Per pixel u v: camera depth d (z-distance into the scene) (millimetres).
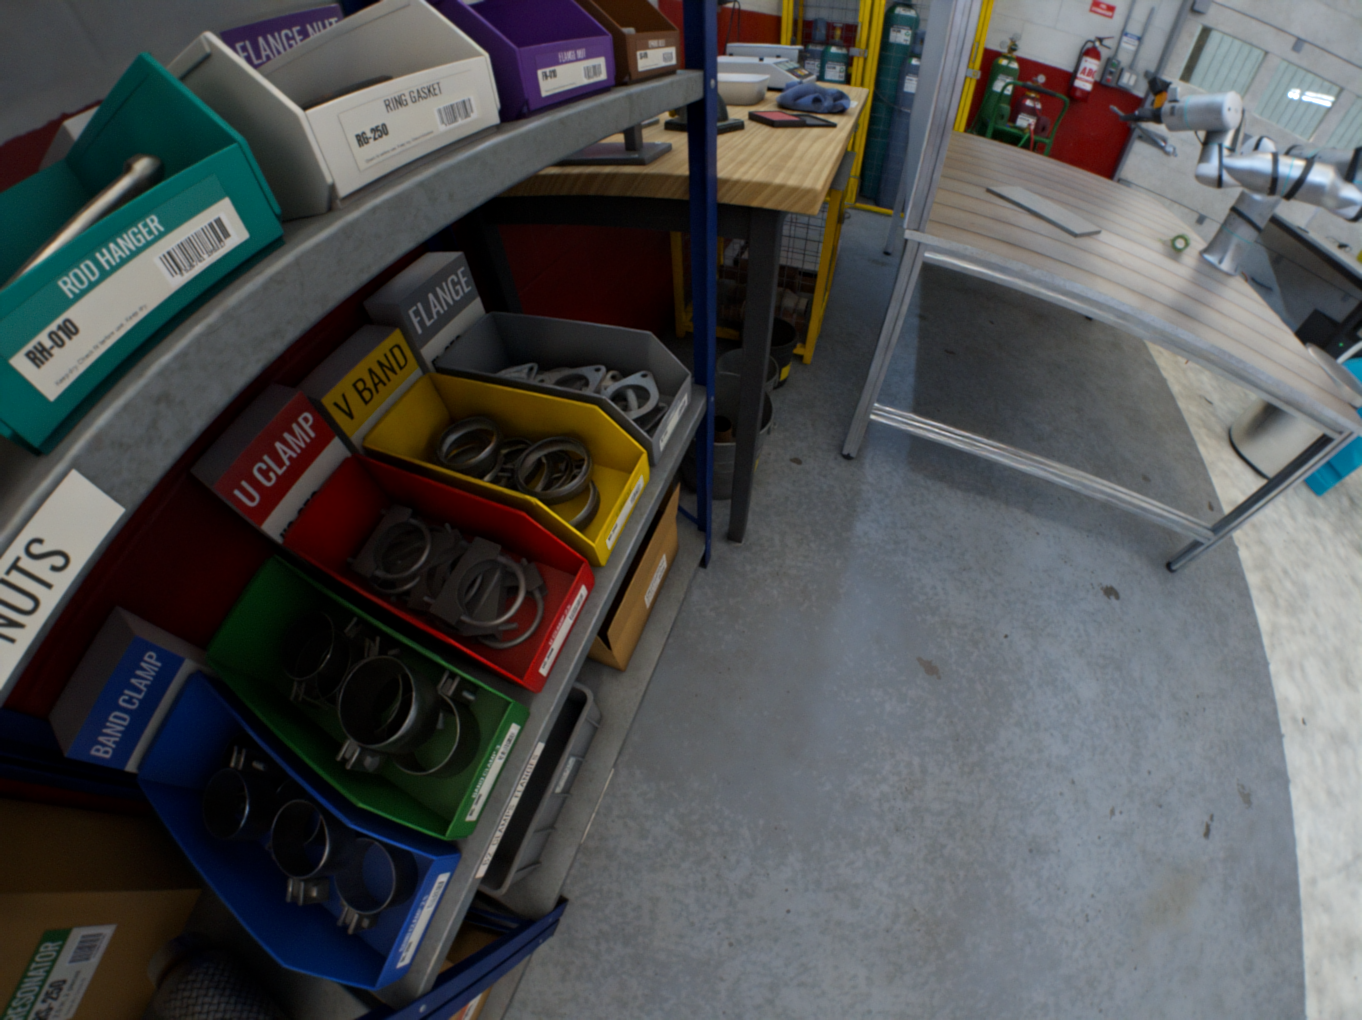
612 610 1006
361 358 521
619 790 894
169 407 94
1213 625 950
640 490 605
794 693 998
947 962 631
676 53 314
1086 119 1859
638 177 519
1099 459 1350
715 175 457
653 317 1649
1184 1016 426
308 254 122
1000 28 1696
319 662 467
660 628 982
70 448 69
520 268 892
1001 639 1024
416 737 369
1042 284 733
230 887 255
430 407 642
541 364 767
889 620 1082
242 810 350
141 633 314
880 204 2614
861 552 1196
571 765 745
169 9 184
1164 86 640
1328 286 1514
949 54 498
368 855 362
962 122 1926
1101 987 522
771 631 1087
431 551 537
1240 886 545
